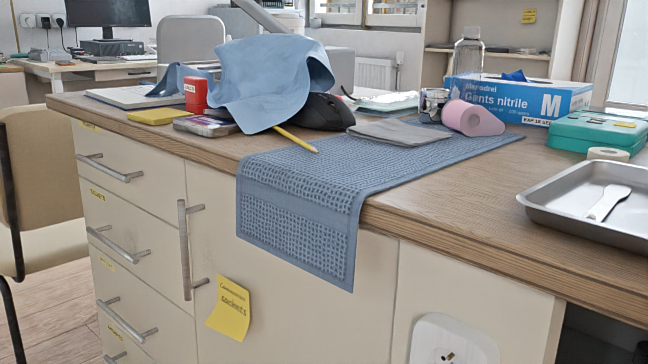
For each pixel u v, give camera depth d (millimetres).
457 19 3191
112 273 1093
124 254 917
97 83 3413
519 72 896
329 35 3991
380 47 3682
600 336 929
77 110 929
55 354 1568
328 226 515
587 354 886
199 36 2756
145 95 958
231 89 910
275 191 564
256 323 742
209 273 805
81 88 3345
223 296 753
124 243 1013
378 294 558
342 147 660
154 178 864
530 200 454
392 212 467
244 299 714
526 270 389
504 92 854
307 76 766
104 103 945
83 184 1097
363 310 580
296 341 683
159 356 1015
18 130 1067
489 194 508
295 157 611
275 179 563
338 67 1009
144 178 890
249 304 744
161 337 988
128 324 995
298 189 540
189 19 2677
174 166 808
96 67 2719
